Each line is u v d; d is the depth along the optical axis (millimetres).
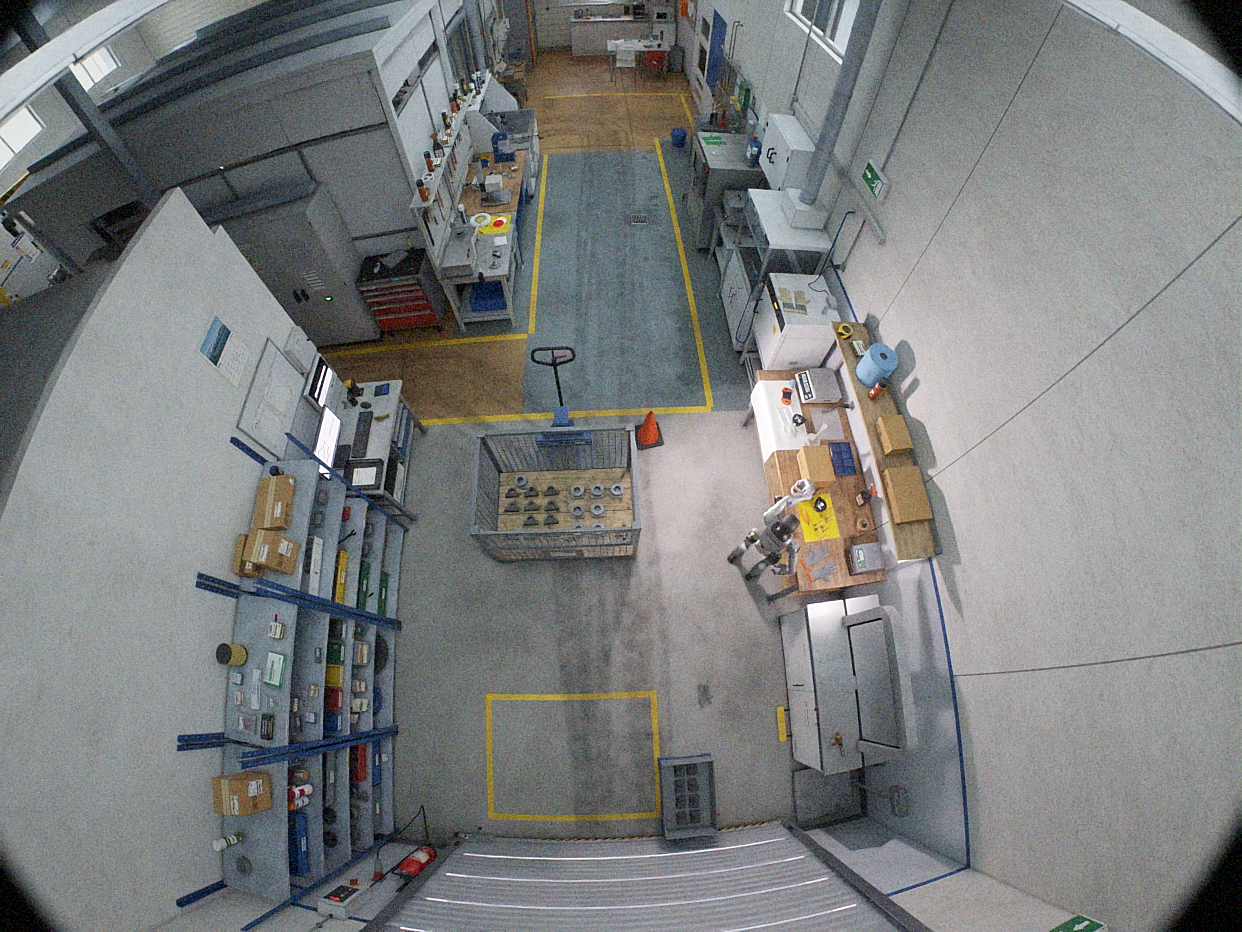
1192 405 961
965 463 2319
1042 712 1582
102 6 5013
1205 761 755
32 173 2818
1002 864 1563
